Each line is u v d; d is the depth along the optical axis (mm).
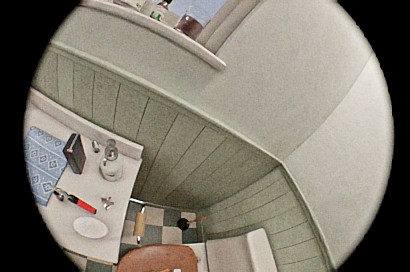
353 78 249
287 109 352
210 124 334
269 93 306
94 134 265
